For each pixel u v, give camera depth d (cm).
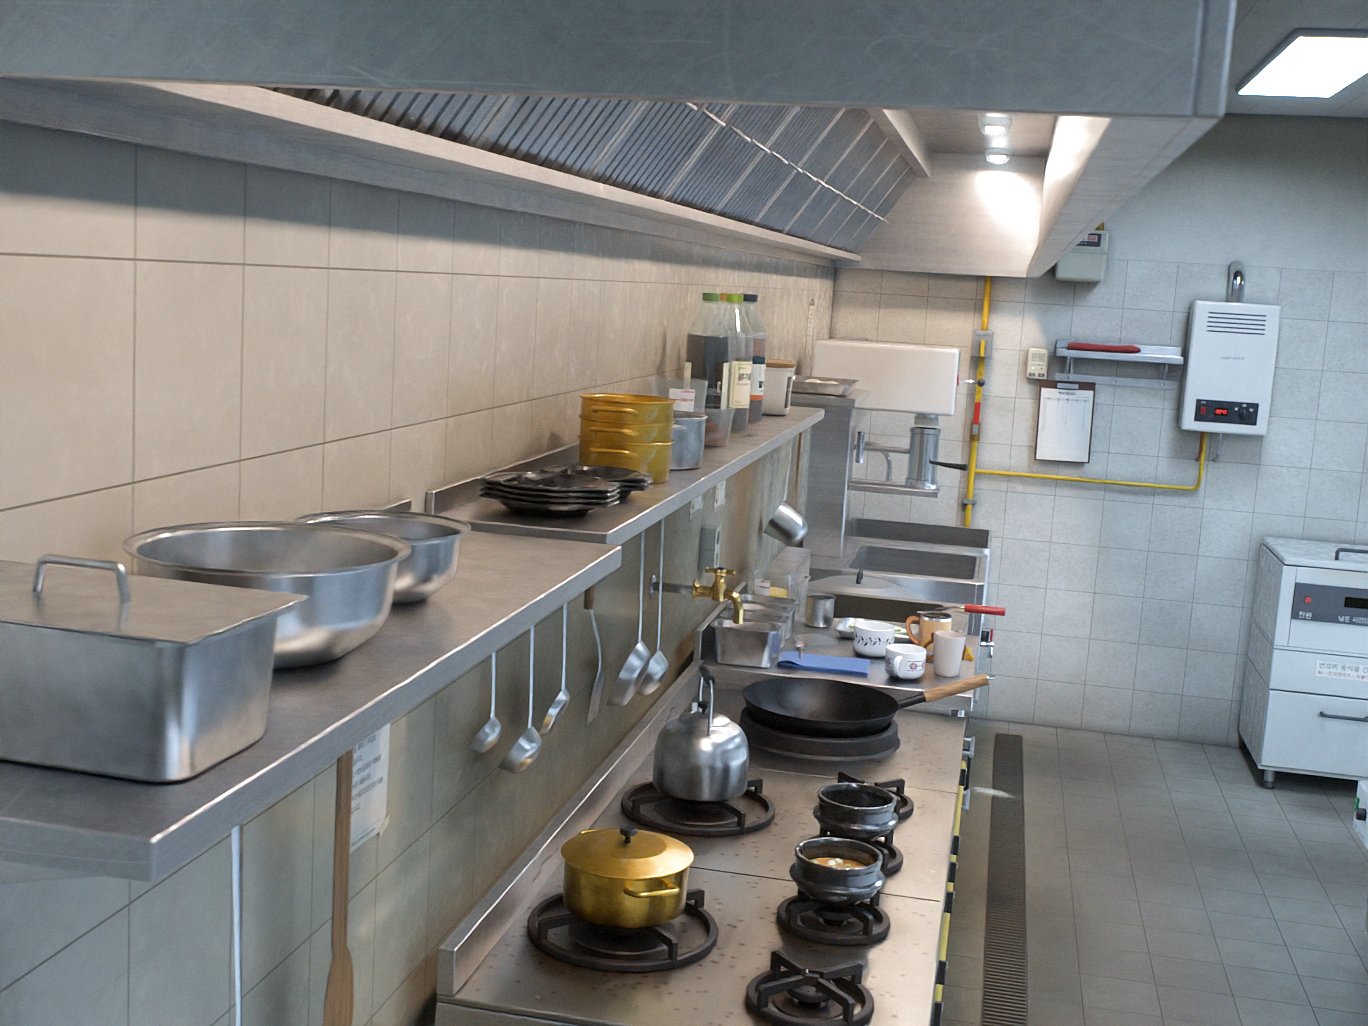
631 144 249.7
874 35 74.4
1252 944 451.4
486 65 78.6
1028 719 671.8
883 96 74.7
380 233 189.7
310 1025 190.3
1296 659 589.1
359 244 184.0
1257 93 543.5
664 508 241.8
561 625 286.7
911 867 278.3
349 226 180.8
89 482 133.7
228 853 165.0
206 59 81.7
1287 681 590.8
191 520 151.2
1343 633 584.3
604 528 211.6
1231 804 578.7
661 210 283.7
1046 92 73.1
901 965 237.6
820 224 496.5
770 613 412.7
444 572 156.9
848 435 571.6
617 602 328.5
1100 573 657.4
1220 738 655.8
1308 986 425.4
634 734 324.8
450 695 229.9
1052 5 72.5
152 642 96.6
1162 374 641.3
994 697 673.7
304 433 174.0
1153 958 437.6
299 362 171.2
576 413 283.9
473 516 215.1
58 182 125.6
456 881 240.3
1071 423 648.0
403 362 200.6
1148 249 636.4
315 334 174.5
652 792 310.2
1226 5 70.9
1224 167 626.2
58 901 134.7
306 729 113.7
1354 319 623.3
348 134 150.5
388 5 79.2
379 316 191.7
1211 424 623.9
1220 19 71.1
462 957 220.8
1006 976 420.8
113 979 144.7
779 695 369.4
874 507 673.9
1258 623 627.3
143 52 82.4
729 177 331.5
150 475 143.2
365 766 199.7
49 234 125.1
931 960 240.0
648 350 335.9
